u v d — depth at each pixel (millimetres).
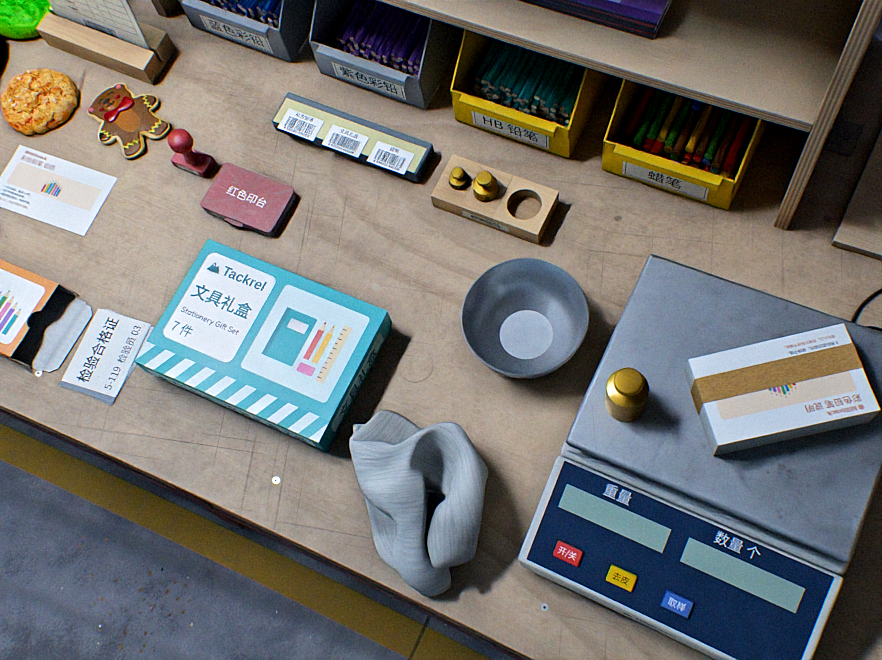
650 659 1027
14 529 1991
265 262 1186
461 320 1114
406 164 1240
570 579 1017
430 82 1268
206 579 1908
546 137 1216
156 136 1319
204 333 1162
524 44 1078
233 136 1314
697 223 1190
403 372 1168
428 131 1281
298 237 1249
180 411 1185
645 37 1051
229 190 1267
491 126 1250
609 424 998
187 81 1353
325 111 1284
